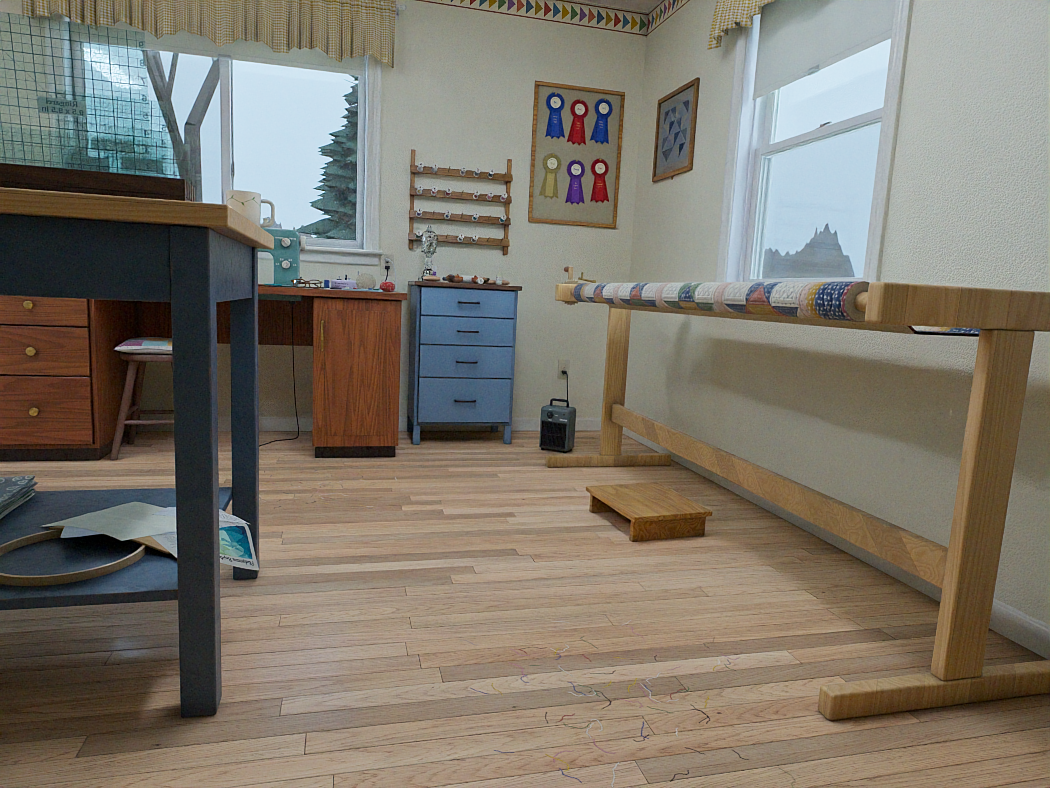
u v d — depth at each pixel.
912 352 1.998
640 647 1.556
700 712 1.320
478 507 2.508
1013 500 1.692
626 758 1.178
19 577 1.181
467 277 3.622
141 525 1.446
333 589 1.774
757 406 2.742
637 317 3.873
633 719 1.289
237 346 1.715
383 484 2.740
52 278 1.078
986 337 1.285
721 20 2.825
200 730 1.196
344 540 2.118
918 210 1.983
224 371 3.523
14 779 1.059
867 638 1.653
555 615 1.691
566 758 1.170
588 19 3.709
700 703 1.351
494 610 1.702
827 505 1.751
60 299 2.716
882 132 2.107
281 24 3.258
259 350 3.550
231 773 1.095
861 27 2.261
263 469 2.872
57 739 1.155
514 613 1.691
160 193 1.101
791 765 1.181
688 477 3.085
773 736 1.258
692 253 3.269
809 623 1.716
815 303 1.425
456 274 3.740
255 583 1.787
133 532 1.390
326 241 3.656
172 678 1.347
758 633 1.650
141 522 1.469
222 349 3.505
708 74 3.145
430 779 1.104
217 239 1.230
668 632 1.633
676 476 3.093
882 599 1.880
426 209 3.650
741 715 1.317
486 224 3.740
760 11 2.623
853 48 2.290
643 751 1.198
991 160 1.761
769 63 2.751
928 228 1.949
